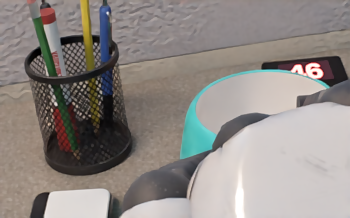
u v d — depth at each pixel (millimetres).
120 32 708
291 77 498
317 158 161
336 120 166
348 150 161
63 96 557
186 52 733
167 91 712
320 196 156
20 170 613
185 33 722
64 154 623
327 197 156
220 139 178
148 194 177
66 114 578
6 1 667
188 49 732
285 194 158
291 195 157
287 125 168
